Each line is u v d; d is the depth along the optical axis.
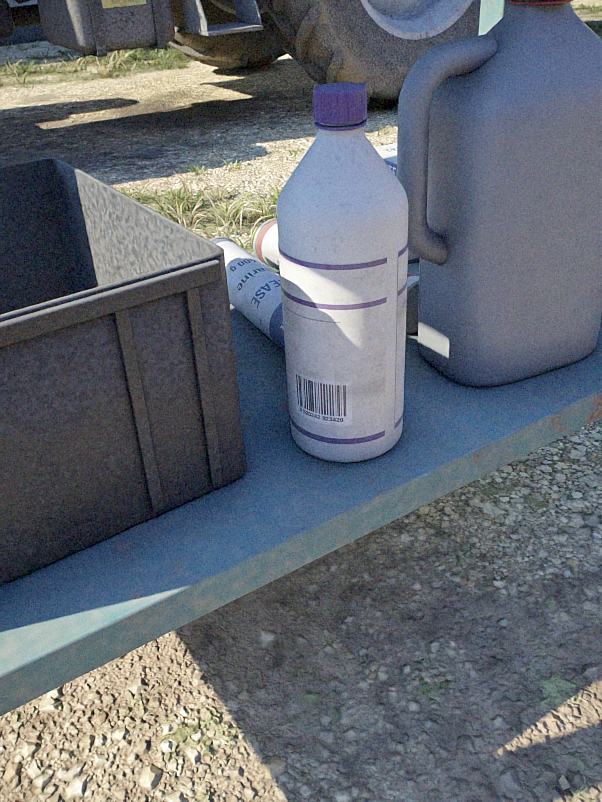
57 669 0.437
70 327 0.424
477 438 0.581
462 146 0.546
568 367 0.663
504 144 0.531
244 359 0.701
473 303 0.598
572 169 0.559
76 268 0.721
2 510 0.447
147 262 0.571
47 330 0.411
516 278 0.588
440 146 0.568
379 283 0.488
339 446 0.550
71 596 0.464
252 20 2.132
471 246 0.576
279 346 0.691
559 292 0.612
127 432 0.475
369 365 0.517
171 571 0.478
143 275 0.438
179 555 0.489
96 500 0.483
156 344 0.460
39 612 0.454
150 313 0.449
